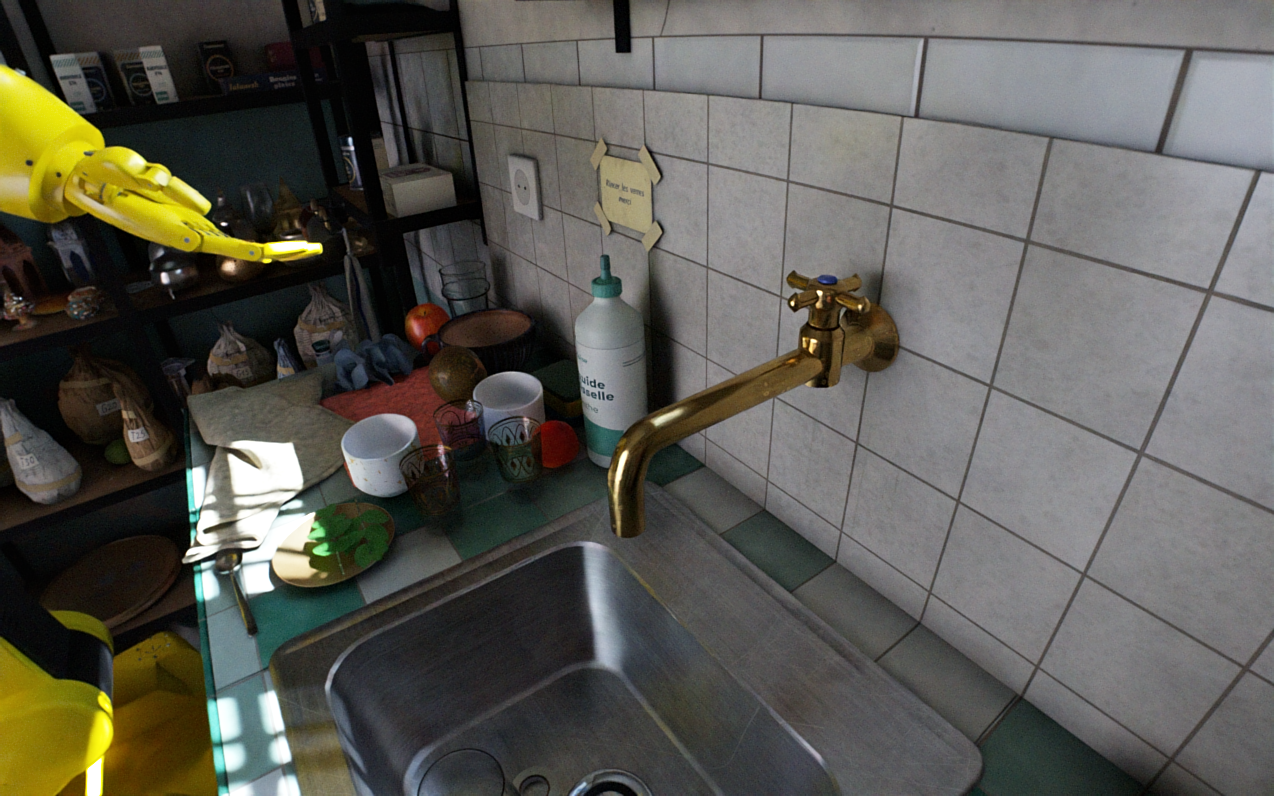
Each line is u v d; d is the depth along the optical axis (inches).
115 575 60.77
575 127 28.49
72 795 35.84
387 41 46.81
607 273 25.36
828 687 19.04
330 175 49.63
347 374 36.04
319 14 39.61
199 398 34.66
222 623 21.38
